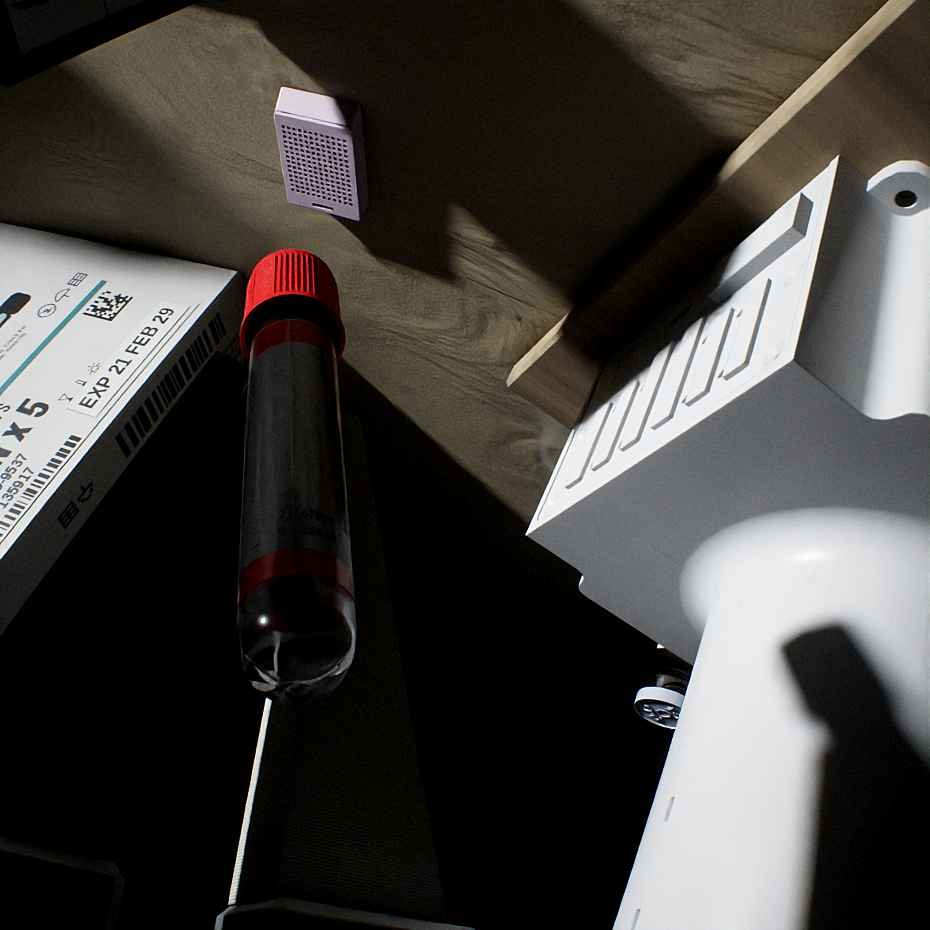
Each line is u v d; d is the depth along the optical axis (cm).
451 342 33.7
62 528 29.4
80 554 10.0
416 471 41.5
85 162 34.0
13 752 8.5
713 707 19.1
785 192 22.2
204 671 405.9
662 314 26.4
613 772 276.0
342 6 24.5
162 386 32.5
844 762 16.3
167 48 28.1
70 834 8.4
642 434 21.7
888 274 19.5
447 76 25.0
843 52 19.4
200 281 35.1
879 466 17.8
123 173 33.7
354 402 39.3
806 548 19.9
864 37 18.7
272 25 25.9
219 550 287.1
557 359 30.3
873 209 20.5
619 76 23.0
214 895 679.5
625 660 235.5
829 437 17.8
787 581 19.8
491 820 323.0
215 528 274.9
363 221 30.7
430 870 10.6
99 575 10.0
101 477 30.6
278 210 31.9
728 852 16.1
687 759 18.7
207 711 464.4
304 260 14.8
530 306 30.7
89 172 34.4
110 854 8.5
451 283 31.3
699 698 19.8
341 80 26.5
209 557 295.2
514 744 317.7
